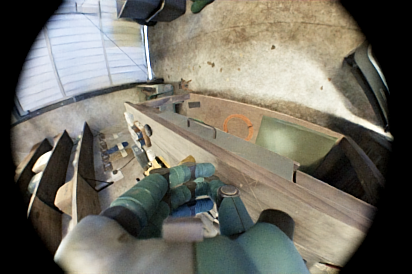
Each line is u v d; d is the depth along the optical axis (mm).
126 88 1485
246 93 822
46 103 708
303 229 122
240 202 113
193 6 670
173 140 311
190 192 156
